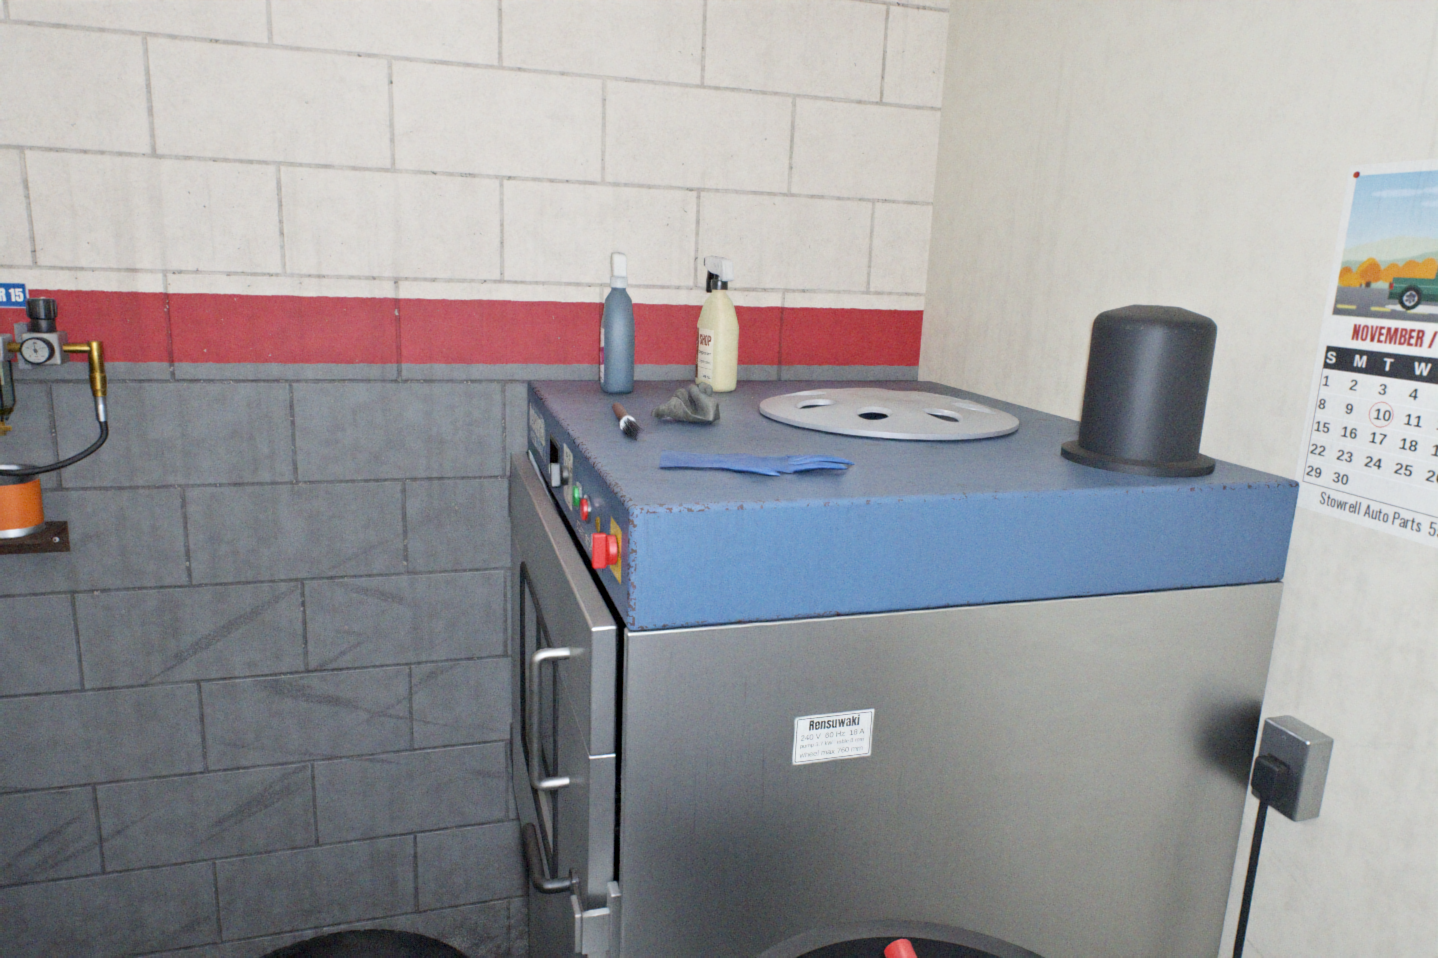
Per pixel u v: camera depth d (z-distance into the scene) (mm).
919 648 1148
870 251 2174
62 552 1828
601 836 1117
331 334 1882
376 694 2066
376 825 2131
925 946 1005
